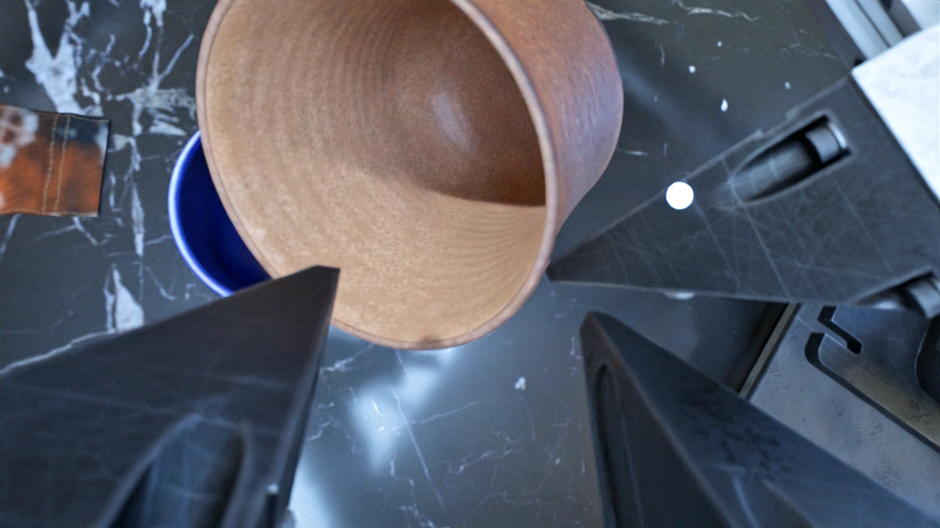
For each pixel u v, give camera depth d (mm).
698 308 354
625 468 83
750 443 74
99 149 272
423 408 305
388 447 299
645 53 357
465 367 313
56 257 266
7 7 269
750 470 69
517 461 317
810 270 95
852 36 100
